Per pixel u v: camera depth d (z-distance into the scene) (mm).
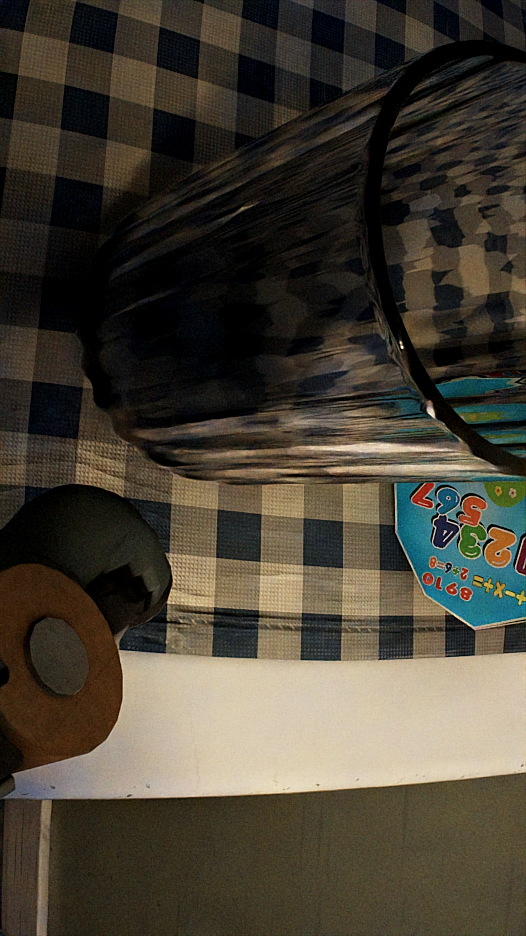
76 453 204
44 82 208
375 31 273
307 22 257
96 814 990
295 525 235
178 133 228
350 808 685
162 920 859
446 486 237
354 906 661
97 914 960
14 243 201
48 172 207
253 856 765
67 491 89
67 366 205
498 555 224
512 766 276
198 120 232
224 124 237
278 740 227
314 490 240
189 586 216
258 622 225
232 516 225
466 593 234
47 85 209
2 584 72
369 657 244
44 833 1069
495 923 558
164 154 225
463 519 233
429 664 258
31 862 1076
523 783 565
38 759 70
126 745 204
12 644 70
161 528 214
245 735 222
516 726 277
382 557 250
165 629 211
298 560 234
